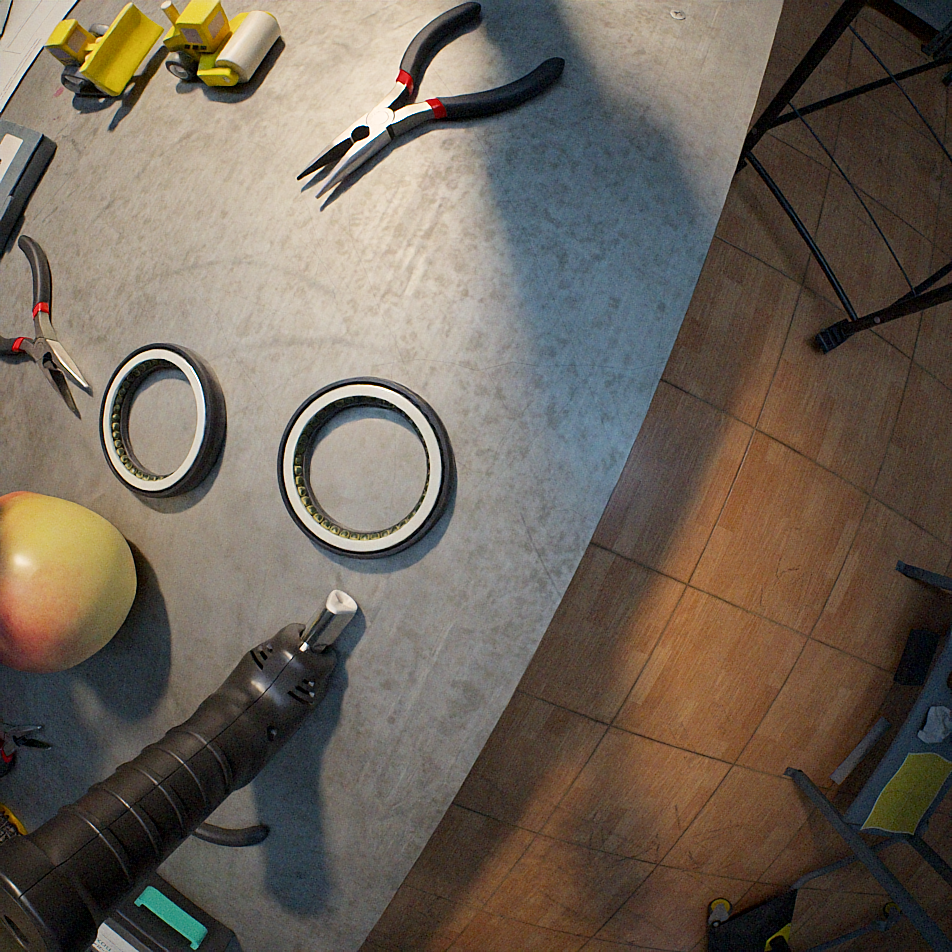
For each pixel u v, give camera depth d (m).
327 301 0.178
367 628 0.184
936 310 0.912
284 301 0.179
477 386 0.175
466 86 0.168
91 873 0.070
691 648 1.016
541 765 1.058
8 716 0.209
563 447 0.174
